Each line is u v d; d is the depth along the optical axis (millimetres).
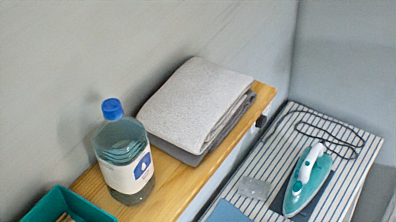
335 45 1664
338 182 1639
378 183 1988
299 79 1877
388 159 1864
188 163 923
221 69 1034
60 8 722
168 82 1000
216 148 962
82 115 868
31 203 842
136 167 794
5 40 658
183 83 996
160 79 1054
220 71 1023
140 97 1013
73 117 848
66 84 799
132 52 924
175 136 903
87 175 934
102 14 808
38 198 853
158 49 1000
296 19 1695
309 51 1754
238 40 1334
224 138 980
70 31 759
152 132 929
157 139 963
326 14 1604
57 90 786
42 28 707
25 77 716
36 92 747
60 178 885
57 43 745
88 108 875
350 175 1656
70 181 916
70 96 819
